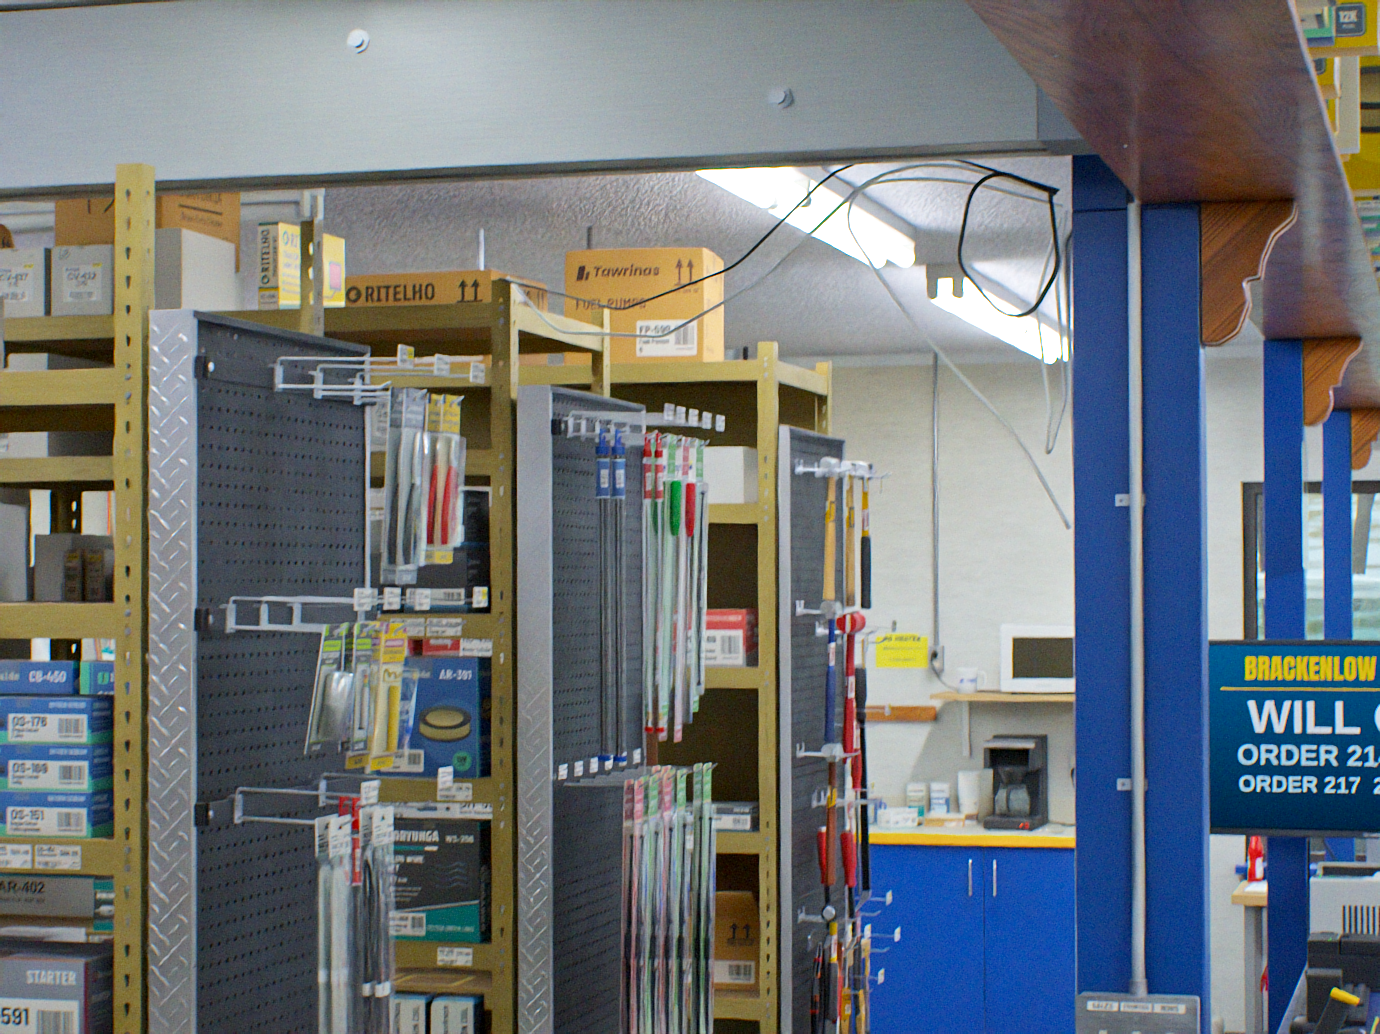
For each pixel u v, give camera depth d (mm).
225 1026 3752
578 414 5268
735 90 3807
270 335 3914
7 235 5977
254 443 3859
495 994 5096
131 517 3686
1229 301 3930
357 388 3846
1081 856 3969
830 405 7037
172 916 3654
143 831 3680
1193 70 2932
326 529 4099
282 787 3939
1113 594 3964
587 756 5302
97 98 4066
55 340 5773
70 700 3726
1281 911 6383
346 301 6854
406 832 5168
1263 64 2899
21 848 3719
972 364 11290
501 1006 5092
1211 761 6226
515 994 5108
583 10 3869
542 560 5086
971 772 11194
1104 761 3963
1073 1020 10549
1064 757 11157
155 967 3659
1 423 4415
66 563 4257
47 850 3709
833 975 6496
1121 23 2684
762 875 6445
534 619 5088
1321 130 3324
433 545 4138
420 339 5777
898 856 10742
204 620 3665
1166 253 3954
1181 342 3945
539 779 5079
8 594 4336
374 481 5829
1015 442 11237
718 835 6478
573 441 5237
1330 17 2851
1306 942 6367
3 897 5592
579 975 5242
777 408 6496
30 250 5394
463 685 5141
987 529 11260
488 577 5253
